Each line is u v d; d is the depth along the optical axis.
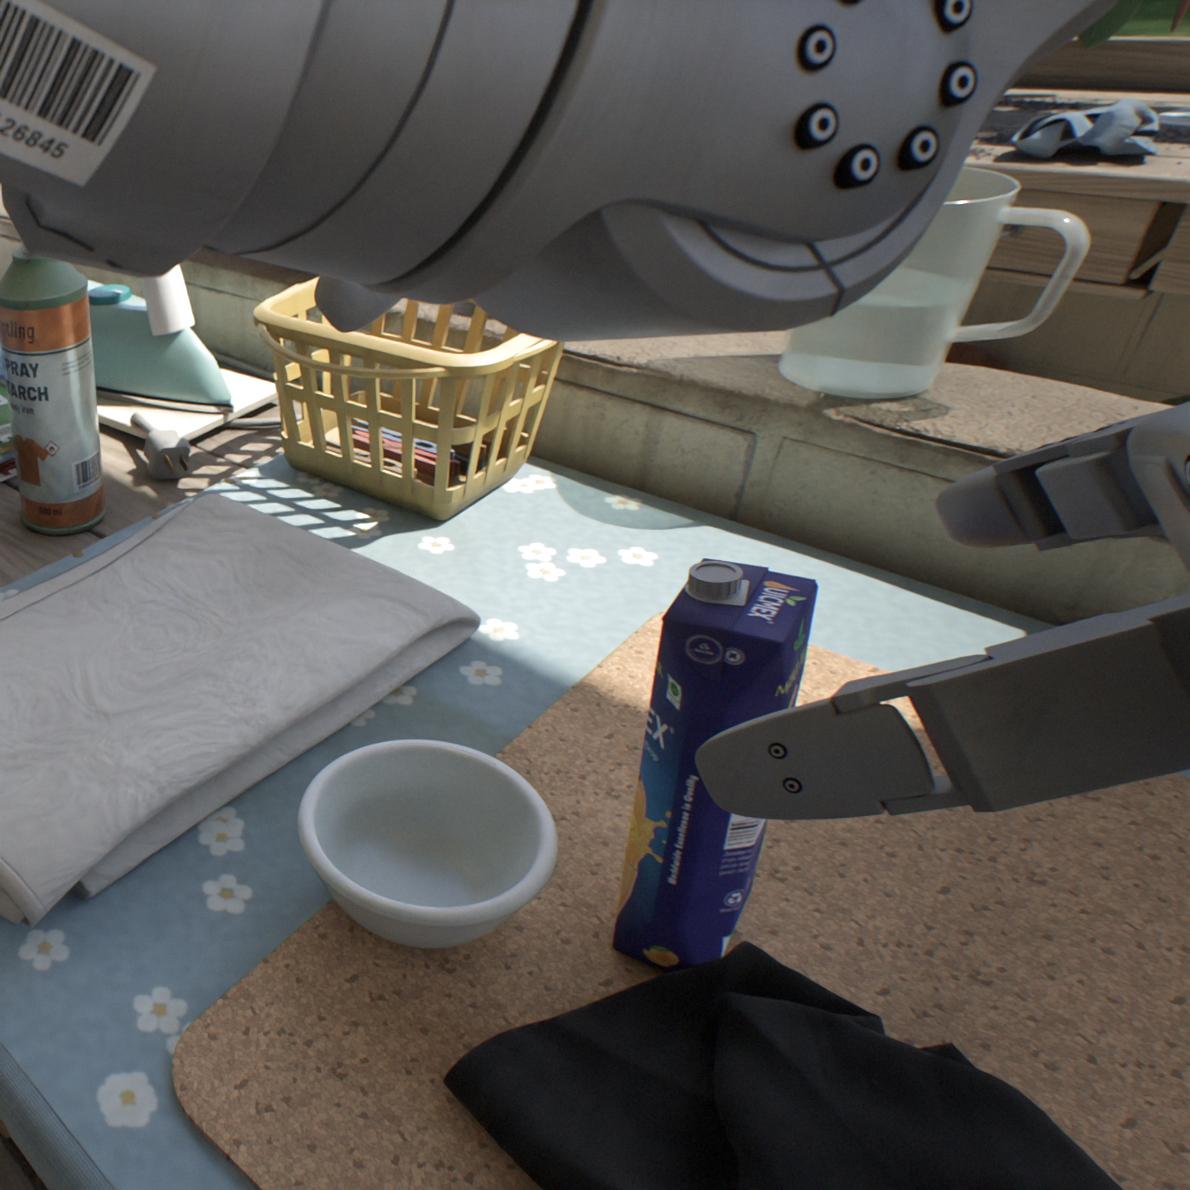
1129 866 0.426
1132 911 0.409
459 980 0.419
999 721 0.197
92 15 0.101
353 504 0.750
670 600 0.614
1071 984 0.388
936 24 0.118
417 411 0.807
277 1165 0.367
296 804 0.515
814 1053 0.358
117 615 0.642
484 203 0.124
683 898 0.385
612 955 0.420
